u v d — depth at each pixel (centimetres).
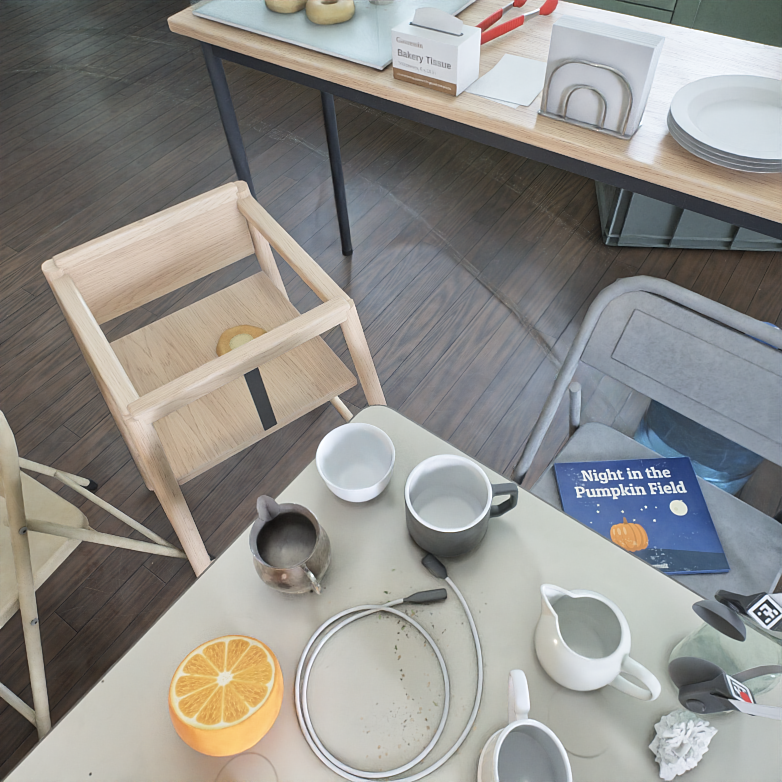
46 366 185.3
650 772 55.1
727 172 85.7
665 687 59.2
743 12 198.0
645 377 91.5
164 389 84.0
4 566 101.8
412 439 77.3
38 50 314.1
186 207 105.2
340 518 71.4
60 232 223.9
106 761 57.7
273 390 107.1
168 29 321.7
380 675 61.0
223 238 113.3
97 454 165.6
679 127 87.4
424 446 76.6
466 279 199.2
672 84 100.3
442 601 65.1
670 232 199.2
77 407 175.5
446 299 194.2
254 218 106.4
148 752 58.0
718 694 41.8
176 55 303.5
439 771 56.0
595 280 196.2
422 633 63.2
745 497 149.3
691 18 206.7
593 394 169.7
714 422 87.6
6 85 293.2
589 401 168.4
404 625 63.8
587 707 58.5
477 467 65.5
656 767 55.4
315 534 67.7
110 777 56.9
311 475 74.9
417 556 68.2
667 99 97.7
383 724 58.4
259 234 117.9
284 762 57.0
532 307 190.4
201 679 55.2
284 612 65.2
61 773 57.3
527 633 62.8
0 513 107.7
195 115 268.5
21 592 93.7
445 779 55.6
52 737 59.1
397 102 105.7
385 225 217.5
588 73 88.8
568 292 193.5
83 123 268.9
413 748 57.1
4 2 353.4
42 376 183.0
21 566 91.1
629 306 89.9
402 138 250.0
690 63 104.1
